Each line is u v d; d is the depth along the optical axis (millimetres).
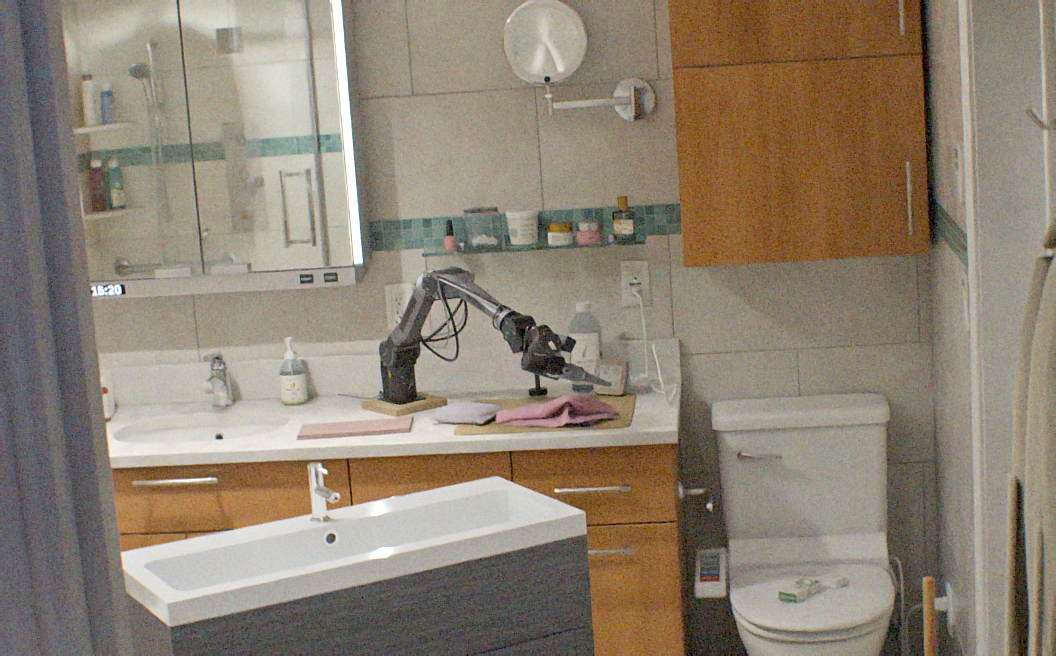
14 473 1416
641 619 4404
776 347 4797
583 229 4679
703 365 4822
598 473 4348
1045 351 2206
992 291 3735
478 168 4780
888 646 4917
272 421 4766
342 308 4879
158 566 3428
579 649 3580
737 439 4637
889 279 4739
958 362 4192
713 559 4570
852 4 4433
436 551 3408
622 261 4787
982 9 3634
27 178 1397
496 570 3472
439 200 4804
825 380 4801
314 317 4890
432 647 3429
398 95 4763
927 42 4464
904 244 4528
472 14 4709
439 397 4706
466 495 3717
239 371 4910
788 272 4759
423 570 3400
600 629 4418
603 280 4805
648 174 4744
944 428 4553
